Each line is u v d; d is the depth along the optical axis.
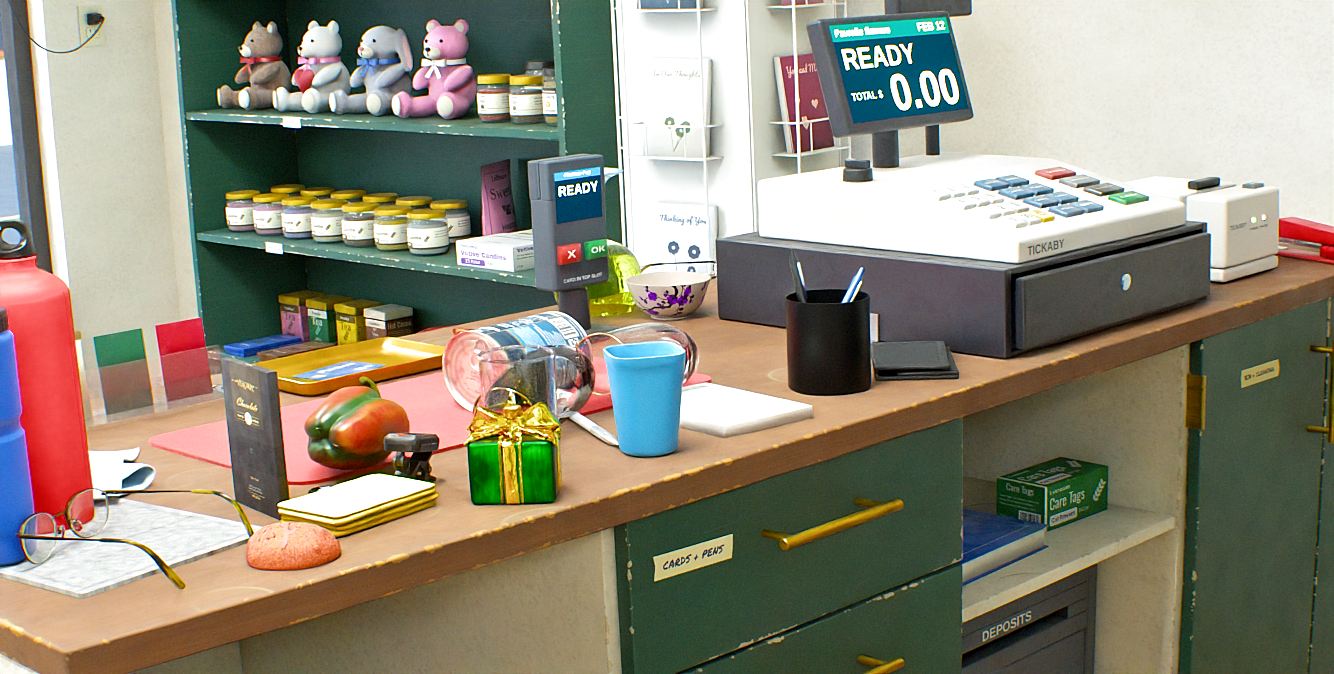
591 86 3.525
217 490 1.646
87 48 4.800
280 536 1.433
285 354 4.300
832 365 1.902
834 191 2.195
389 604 1.889
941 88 2.356
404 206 4.036
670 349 1.734
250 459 1.572
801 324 1.903
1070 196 2.209
